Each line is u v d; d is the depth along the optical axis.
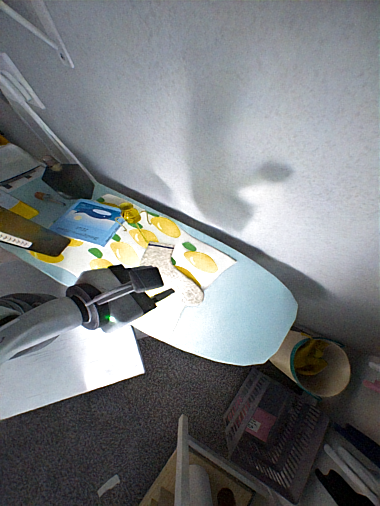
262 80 0.158
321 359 0.975
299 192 0.244
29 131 0.502
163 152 0.306
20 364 0.346
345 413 0.792
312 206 0.254
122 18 0.168
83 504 0.793
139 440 0.893
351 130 0.159
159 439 0.899
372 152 0.166
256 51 0.144
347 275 0.365
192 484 0.663
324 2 0.111
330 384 0.850
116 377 0.346
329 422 0.770
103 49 0.202
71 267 0.378
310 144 0.185
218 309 0.360
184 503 0.531
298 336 0.954
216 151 0.250
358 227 0.247
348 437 0.400
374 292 0.372
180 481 0.592
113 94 0.250
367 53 0.120
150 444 0.889
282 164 0.219
